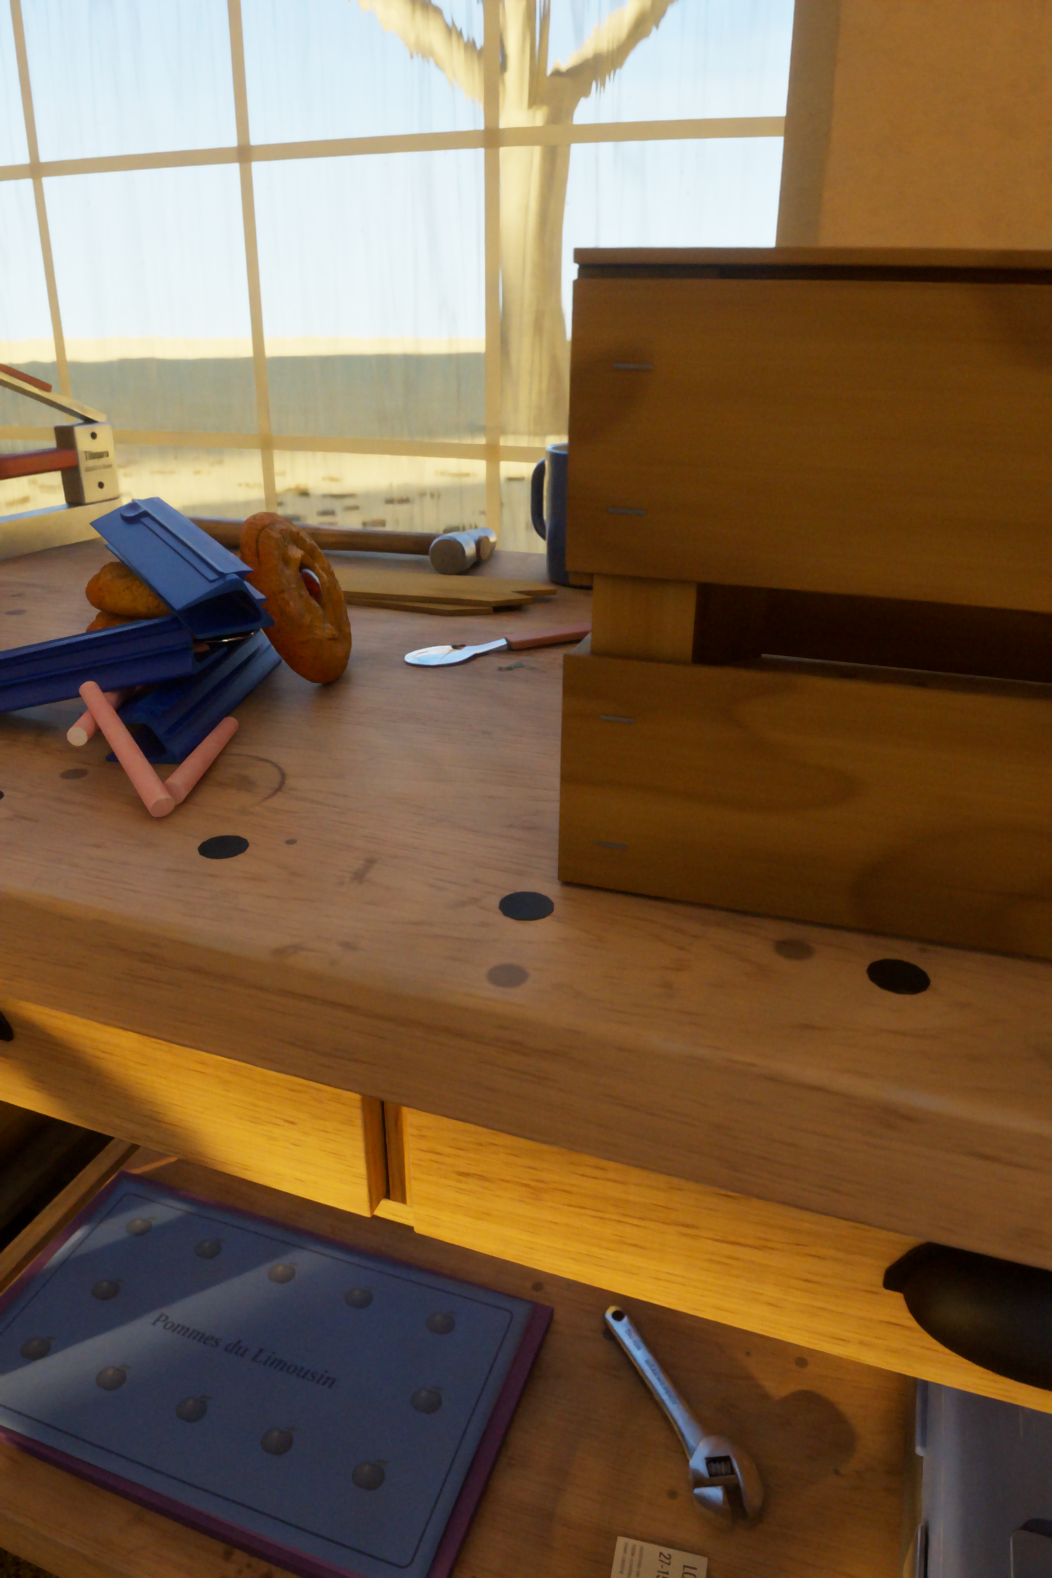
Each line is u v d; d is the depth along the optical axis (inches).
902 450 10.76
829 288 10.36
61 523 34.85
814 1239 14.33
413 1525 28.26
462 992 11.98
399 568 31.96
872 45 29.54
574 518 12.12
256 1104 17.24
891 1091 10.49
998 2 28.18
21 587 29.65
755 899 13.36
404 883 14.24
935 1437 24.96
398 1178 17.58
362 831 15.66
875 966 12.46
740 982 12.17
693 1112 11.38
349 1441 30.50
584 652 13.17
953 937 12.73
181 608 16.71
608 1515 29.13
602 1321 35.11
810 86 30.37
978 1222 10.68
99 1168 42.05
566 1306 35.66
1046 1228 10.43
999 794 11.86
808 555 11.47
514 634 24.41
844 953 12.74
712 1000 11.84
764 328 10.70
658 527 11.86
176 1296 35.10
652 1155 11.83
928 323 10.21
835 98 30.37
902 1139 10.60
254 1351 33.23
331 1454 30.13
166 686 18.76
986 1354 12.84
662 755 12.97
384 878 14.36
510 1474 30.22
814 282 10.39
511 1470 30.33
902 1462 30.49
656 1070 11.33
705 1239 15.02
